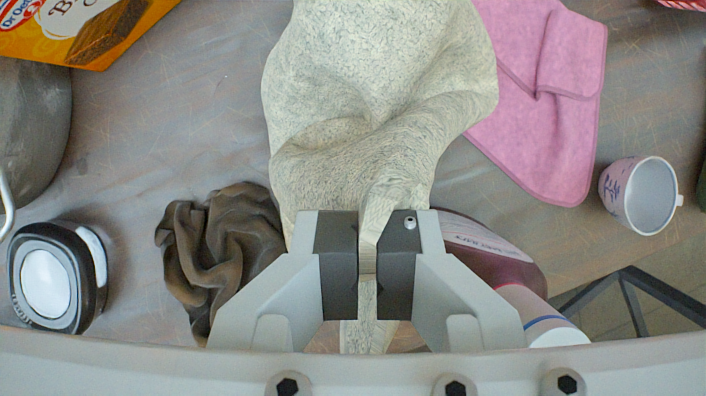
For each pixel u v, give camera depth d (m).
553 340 0.166
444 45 0.254
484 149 0.391
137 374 0.056
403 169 0.108
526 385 0.055
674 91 0.392
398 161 0.110
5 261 0.390
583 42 0.368
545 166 0.389
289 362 0.060
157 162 0.383
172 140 0.381
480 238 0.287
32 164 0.327
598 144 0.397
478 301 0.078
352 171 0.124
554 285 0.416
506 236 0.406
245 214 0.379
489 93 0.318
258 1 0.366
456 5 0.238
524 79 0.381
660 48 0.385
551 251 0.410
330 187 0.137
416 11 0.225
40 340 0.060
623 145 0.398
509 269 0.242
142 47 0.367
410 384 0.056
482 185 0.398
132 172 0.383
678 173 0.405
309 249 0.093
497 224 0.404
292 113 0.328
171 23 0.365
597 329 1.145
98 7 0.275
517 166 0.394
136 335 0.406
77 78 0.368
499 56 0.377
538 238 0.408
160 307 0.403
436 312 0.089
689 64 0.388
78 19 0.268
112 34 0.322
